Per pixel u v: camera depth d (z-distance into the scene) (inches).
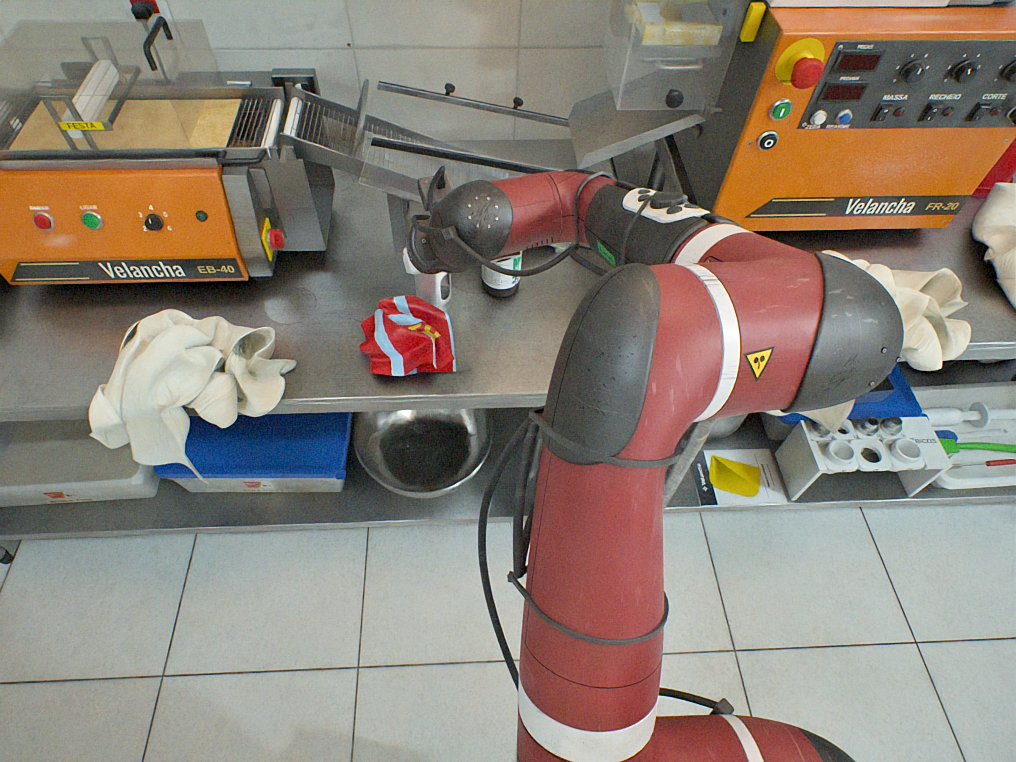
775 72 32.15
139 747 53.64
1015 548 65.47
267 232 41.32
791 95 33.26
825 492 59.19
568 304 43.62
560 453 15.34
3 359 39.96
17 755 53.14
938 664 58.73
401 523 57.96
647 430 14.15
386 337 39.07
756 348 14.41
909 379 67.08
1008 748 54.84
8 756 53.09
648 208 23.25
